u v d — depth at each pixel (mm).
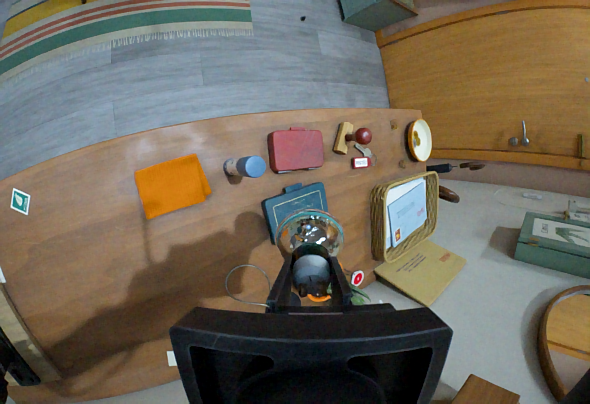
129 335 264
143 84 822
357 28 1420
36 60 463
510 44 750
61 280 203
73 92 640
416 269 517
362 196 479
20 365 116
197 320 72
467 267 503
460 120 1233
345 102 1440
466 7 860
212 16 909
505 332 274
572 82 502
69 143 677
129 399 246
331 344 63
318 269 146
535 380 152
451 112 1270
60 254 203
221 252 335
